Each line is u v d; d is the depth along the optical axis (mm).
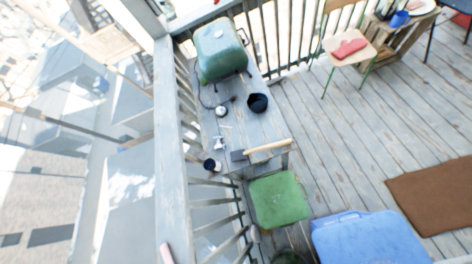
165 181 665
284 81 1964
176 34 1179
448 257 1039
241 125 931
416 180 1231
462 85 1405
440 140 1295
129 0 942
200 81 1184
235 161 806
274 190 1101
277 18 1310
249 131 900
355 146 1454
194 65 1267
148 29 1101
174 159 696
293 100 1823
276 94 1922
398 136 1389
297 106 1779
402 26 1259
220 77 946
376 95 1582
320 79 1831
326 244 776
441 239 1079
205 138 967
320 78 1837
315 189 1408
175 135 750
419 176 1234
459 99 1370
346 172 1392
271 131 862
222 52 849
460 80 1425
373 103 1559
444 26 1665
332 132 1560
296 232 1323
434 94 1439
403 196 1215
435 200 1158
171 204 616
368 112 1539
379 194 1268
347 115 1584
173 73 967
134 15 1011
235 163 847
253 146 857
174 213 598
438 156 1258
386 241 720
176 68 1144
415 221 1142
